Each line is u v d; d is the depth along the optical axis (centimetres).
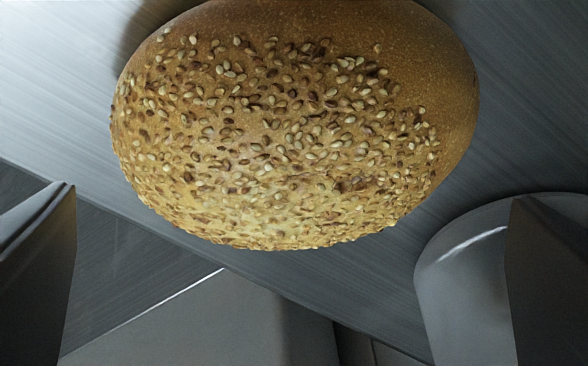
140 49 16.2
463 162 21.3
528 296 11.2
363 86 15.1
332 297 25.8
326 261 24.2
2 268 8.9
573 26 18.1
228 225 17.0
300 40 14.9
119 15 16.8
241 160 15.5
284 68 14.8
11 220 10.0
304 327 61.6
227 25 15.1
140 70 15.9
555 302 10.3
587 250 9.8
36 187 100.5
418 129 15.9
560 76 19.2
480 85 19.2
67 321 79.4
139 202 21.4
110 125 17.6
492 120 20.2
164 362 66.4
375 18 15.2
